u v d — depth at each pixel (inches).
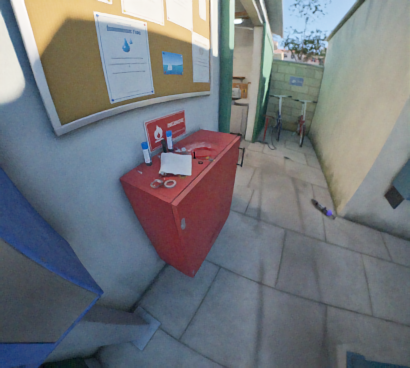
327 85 87.28
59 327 5.21
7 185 5.41
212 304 30.53
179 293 32.96
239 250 43.35
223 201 33.97
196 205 19.65
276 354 18.84
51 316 4.83
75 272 7.32
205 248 32.73
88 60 9.43
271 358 18.34
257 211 56.45
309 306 26.30
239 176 76.42
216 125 43.35
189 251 22.90
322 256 37.44
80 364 12.42
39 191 9.59
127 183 18.05
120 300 24.04
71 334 7.91
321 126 98.05
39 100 7.50
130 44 12.19
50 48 6.18
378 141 30.44
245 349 20.89
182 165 20.17
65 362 10.73
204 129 37.27
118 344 20.58
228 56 30.99
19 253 3.65
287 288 31.70
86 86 10.52
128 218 22.40
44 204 10.23
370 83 33.33
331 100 78.42
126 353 19.26
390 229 36.24
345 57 52.44
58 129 9.43
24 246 3.86
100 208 17.07
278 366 16.65
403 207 29.90
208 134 31.92
